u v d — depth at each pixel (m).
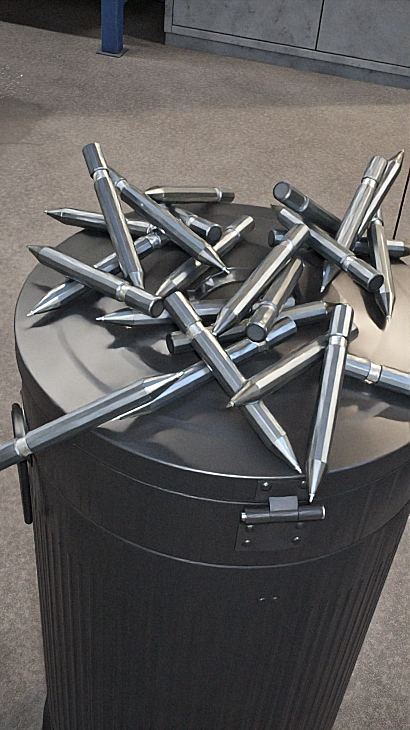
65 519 0.558
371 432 0.491
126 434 0.475
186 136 2.059
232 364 0.479
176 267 0.587
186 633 0.564
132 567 0.537
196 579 0.525
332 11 2.330
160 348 0.520
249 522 0.467
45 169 1.874
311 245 0.581
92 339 0.529
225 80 2.355
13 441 0.479
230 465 0.464
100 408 0.464
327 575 0.543
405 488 0.538
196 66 2.418
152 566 0.527
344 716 0.945
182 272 0.558
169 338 0.507
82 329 0.536
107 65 2.371
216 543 0.500
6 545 1.088
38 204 1.754
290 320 0.515
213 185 1.878
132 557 0.530
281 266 0.548
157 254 0.601
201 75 2.369
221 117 2.161
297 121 2.180
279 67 2.464
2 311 1.466
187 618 0.553
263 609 0.546
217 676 0.596
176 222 0.567
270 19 2.392
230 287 0.574
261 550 0.502
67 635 0.653
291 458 0.462
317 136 2.119
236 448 0.472
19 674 0.953
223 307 0.512
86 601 0.595
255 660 0.586
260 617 0.552
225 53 2.497
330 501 0.488
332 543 0.519
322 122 2.187
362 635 0.680
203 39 2.490
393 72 2.382
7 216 1.708
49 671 0.758
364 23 2.325
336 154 2.048
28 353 0.524
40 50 2.419
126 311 0.522
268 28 2.408
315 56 2.418
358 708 0.954
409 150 2.098
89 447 0.486
